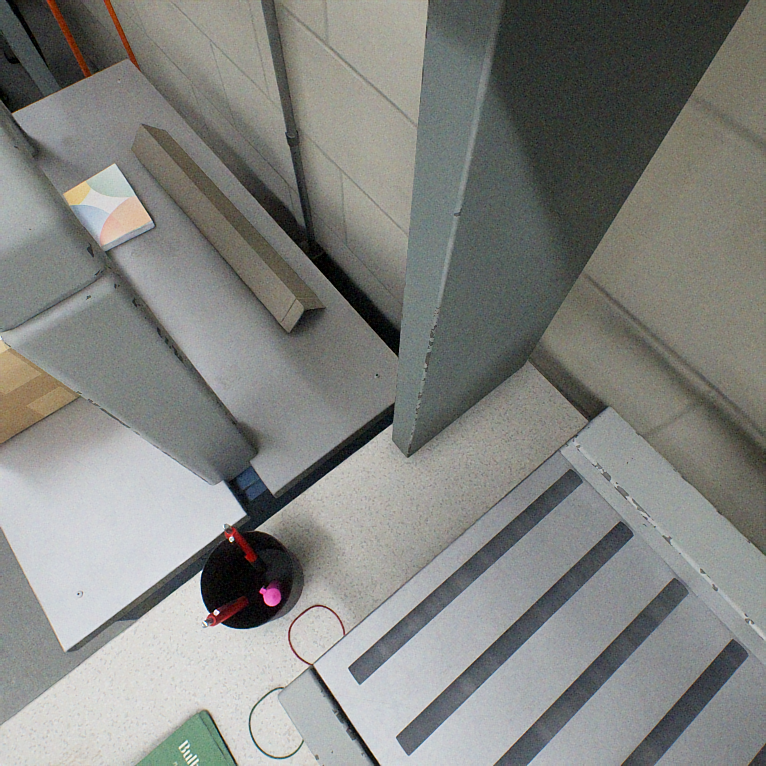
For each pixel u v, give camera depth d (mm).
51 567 671
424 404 451
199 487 711
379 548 566
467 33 159
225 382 771
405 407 476
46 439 736
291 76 803
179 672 520
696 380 502
